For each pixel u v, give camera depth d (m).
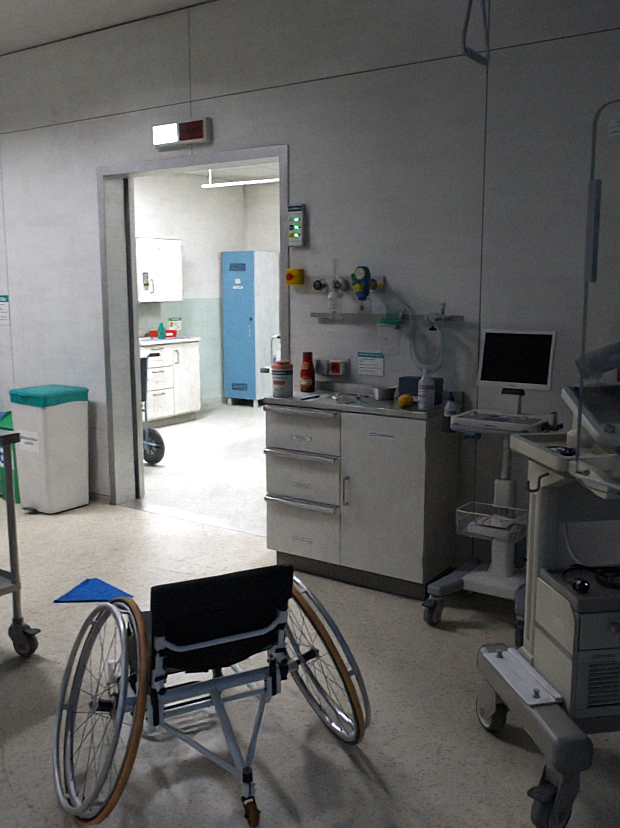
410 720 2.693
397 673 3.019
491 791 2.315
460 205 3.717
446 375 3.869
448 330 3.833
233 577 2.218
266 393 9.641
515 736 2.597
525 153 3.519
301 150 4.161
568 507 2.417
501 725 2.585
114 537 4.649
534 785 2.343
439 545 3.748
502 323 3.679
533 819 2.114
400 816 2.207
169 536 4.666
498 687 2.439
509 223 3.599
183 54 4.514
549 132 3.450
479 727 2.650
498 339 3.515
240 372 9.541
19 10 4.520
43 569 4.128
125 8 4.490
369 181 3.965
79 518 5.028
